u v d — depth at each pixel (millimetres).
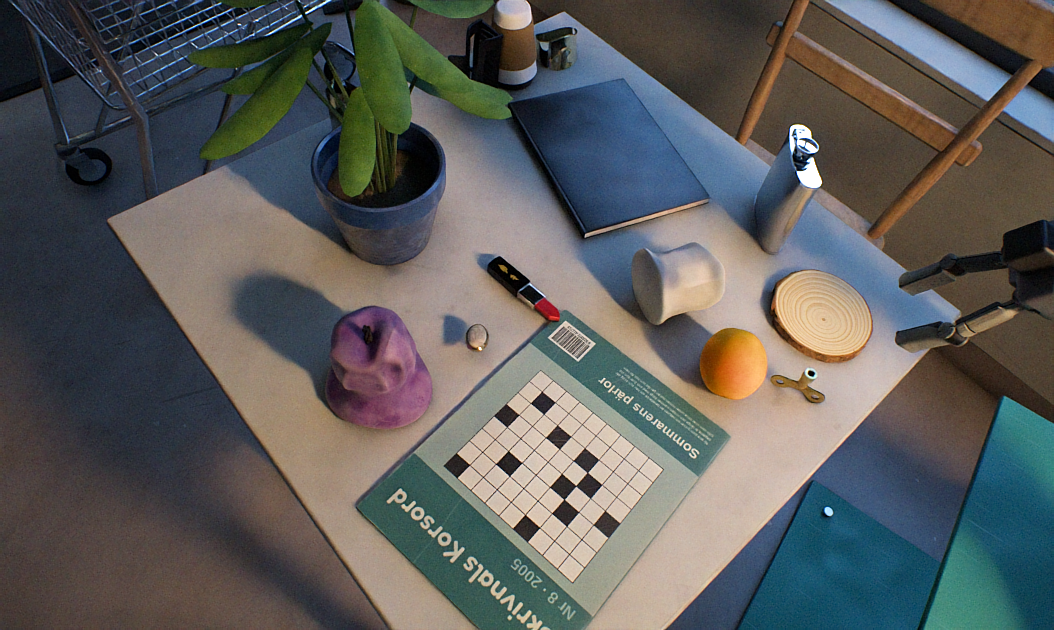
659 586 592
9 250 1583
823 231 837
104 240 1622
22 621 1179
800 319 749
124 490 1314
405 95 501
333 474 620
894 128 1454
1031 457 892
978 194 1391
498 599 571
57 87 1882
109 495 1306
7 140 1763
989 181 1361
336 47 1866
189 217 762
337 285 731
